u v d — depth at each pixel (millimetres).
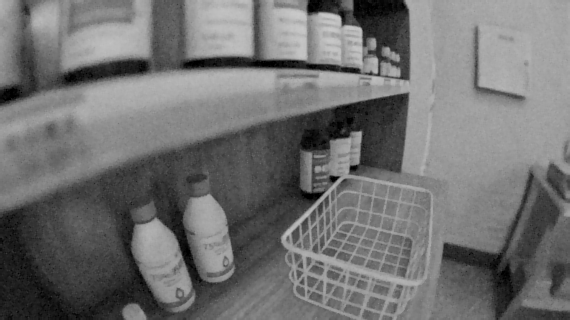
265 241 461
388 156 783
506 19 799
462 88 1112
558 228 537
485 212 1188
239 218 534
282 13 192
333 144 672
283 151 629
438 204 562
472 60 1023
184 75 103
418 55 764
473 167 1188
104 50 81
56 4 151
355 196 631
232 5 139
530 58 745
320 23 258
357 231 483
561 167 619
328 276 367
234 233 484
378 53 698
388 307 293
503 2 767
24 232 166
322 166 581
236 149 490
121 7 80
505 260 1079
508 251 1060
